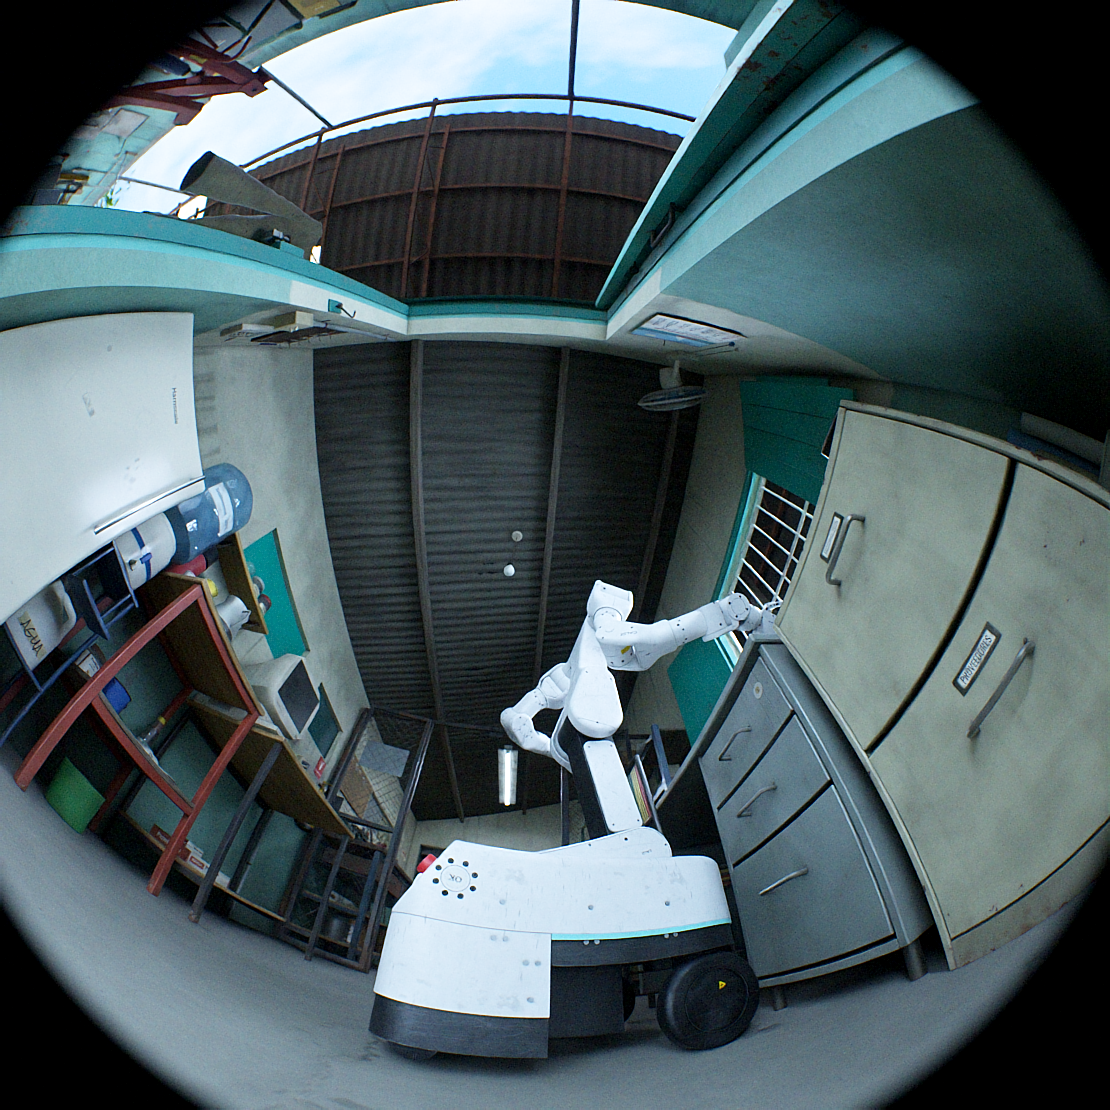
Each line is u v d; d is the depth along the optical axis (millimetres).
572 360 2028
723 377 1953
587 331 1517
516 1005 222
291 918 1153
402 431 1993
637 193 2860
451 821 4124
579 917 356
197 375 862
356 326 1175
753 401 1426
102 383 272
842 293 360
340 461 1961
